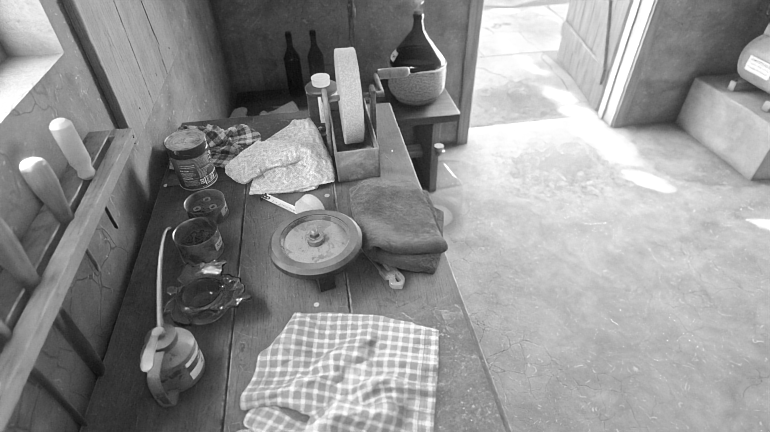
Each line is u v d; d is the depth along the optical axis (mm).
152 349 626
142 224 1025
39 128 697
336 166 1096
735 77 2669
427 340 758
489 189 2418
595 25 2971
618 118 2814
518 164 2583
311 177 1069
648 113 2848
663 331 1745
